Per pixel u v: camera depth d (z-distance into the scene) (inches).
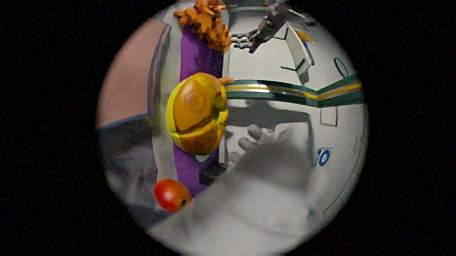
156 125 4.07
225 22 9.86
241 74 21.61
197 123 4.94
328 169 14.81
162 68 3.44
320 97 8.93
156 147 4.03
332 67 9.34
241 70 21.44
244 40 9.16
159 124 4.32
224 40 7.20
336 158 13.24
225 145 25.12
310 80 15.57
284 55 16.75
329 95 6.26
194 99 4.61
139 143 2.72
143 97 2.52
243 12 14.40
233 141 24.34
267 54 18.40
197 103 4.75
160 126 4.42
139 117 2.51
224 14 7.54
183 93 4.27
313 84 15.42
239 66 21.41
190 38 4.36
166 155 4.86
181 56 4.60
